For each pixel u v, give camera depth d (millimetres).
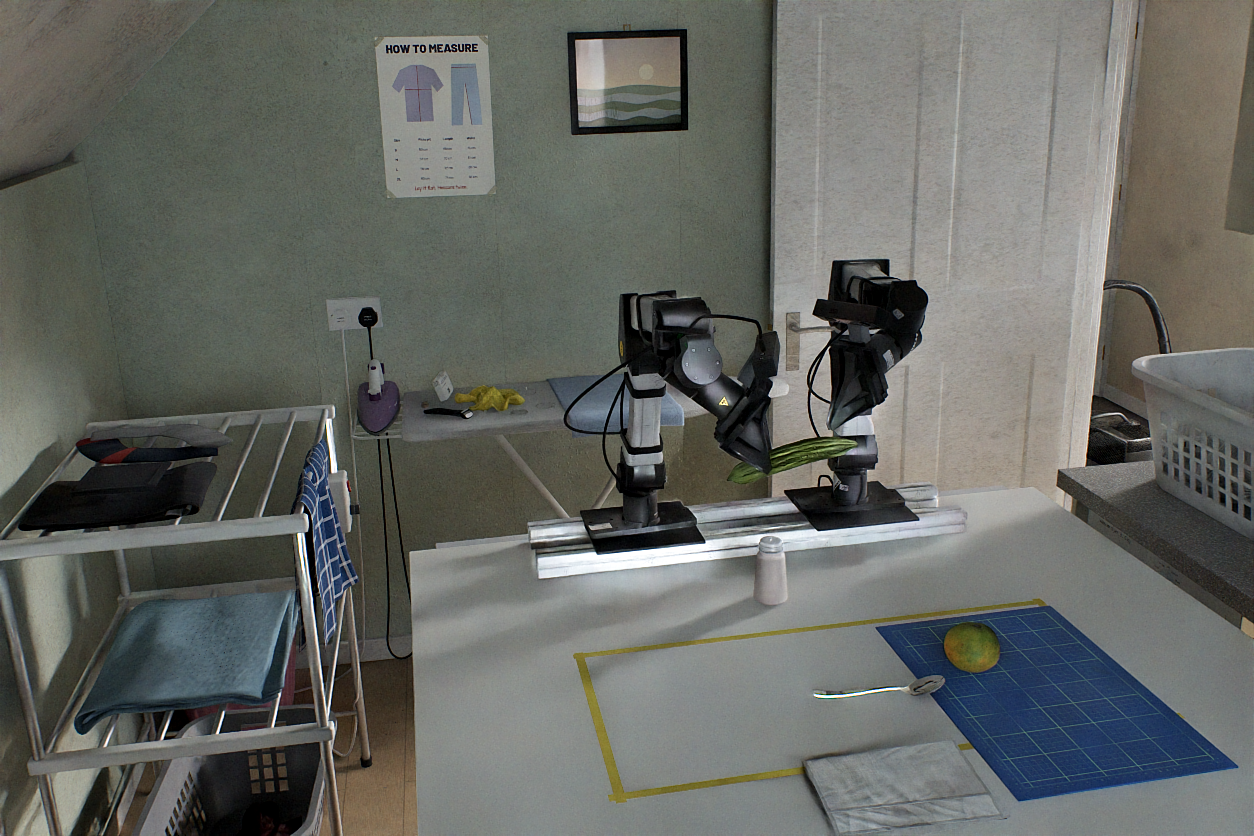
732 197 3359
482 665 1759
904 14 3168
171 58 2999
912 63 3214
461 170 3206
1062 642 1770
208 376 3262
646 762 1512
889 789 1424
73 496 2136
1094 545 2103
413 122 3146
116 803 2618
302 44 3041
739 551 2094
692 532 2094
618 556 2051
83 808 2639
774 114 3189
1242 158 2327
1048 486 3718
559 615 1905
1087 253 3542
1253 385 2456
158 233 3124
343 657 3577
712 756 1520
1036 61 3281
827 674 1706
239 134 3082
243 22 3001
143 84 3006
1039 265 3480
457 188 3218
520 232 3287
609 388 3252
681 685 1689
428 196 3212
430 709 1647
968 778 1441
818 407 3475
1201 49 4996
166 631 2583
